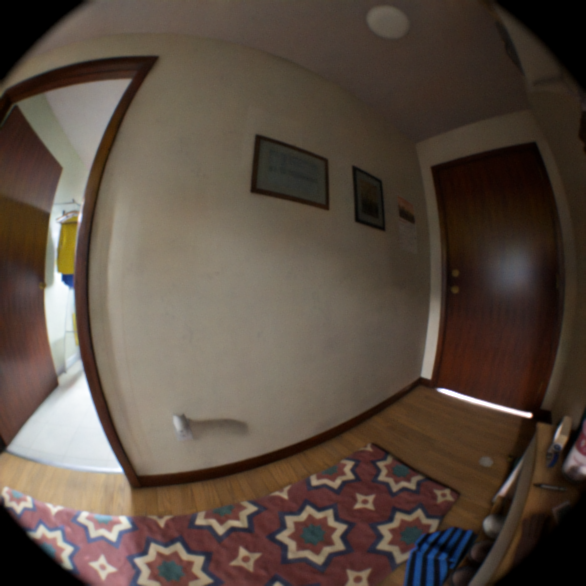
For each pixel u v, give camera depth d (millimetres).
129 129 476
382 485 626
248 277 770
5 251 429
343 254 1009
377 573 183
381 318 1198
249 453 791
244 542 361
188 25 379
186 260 653
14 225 480
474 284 1225
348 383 1083
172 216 616
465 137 1052
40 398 656
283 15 414
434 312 1548
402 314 1332
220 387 726
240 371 767
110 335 523
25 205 551
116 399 519
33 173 529
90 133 978
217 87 619
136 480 496
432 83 729
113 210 505
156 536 279
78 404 889
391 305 1249
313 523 467
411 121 1216
